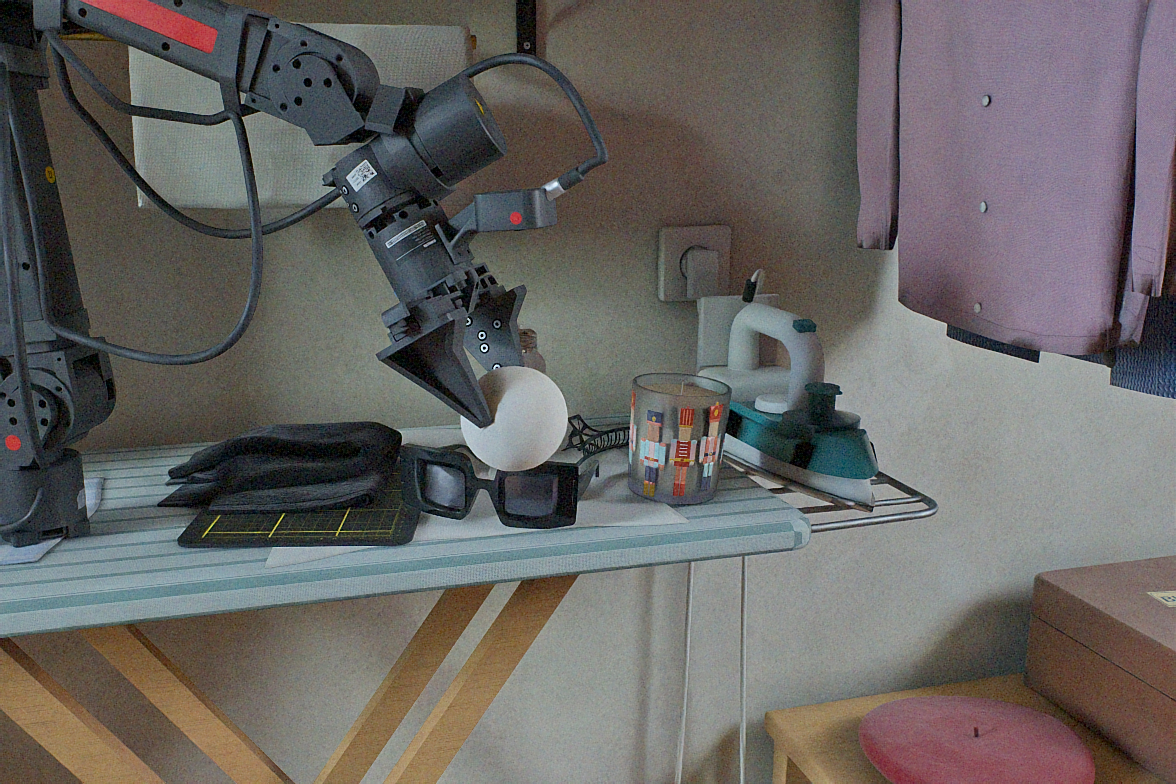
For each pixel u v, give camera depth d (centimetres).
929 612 147.1
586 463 106.6
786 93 125.9
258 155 100.9
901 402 139.0
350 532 87.2
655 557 87.7
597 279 124.3
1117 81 87.2
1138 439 150.8
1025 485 147.1
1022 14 99.3
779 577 139.4
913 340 137.5
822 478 101.6
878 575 143.6
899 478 141.3
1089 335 93.6
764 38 123.8
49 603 75.6
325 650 124.6
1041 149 96.7
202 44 76.0
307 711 125.5
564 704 134.6
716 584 137.0
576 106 75.6
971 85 104.9
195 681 121.1
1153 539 155.4
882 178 123.4
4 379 82.7
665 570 134.6
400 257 77.0
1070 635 137.9
